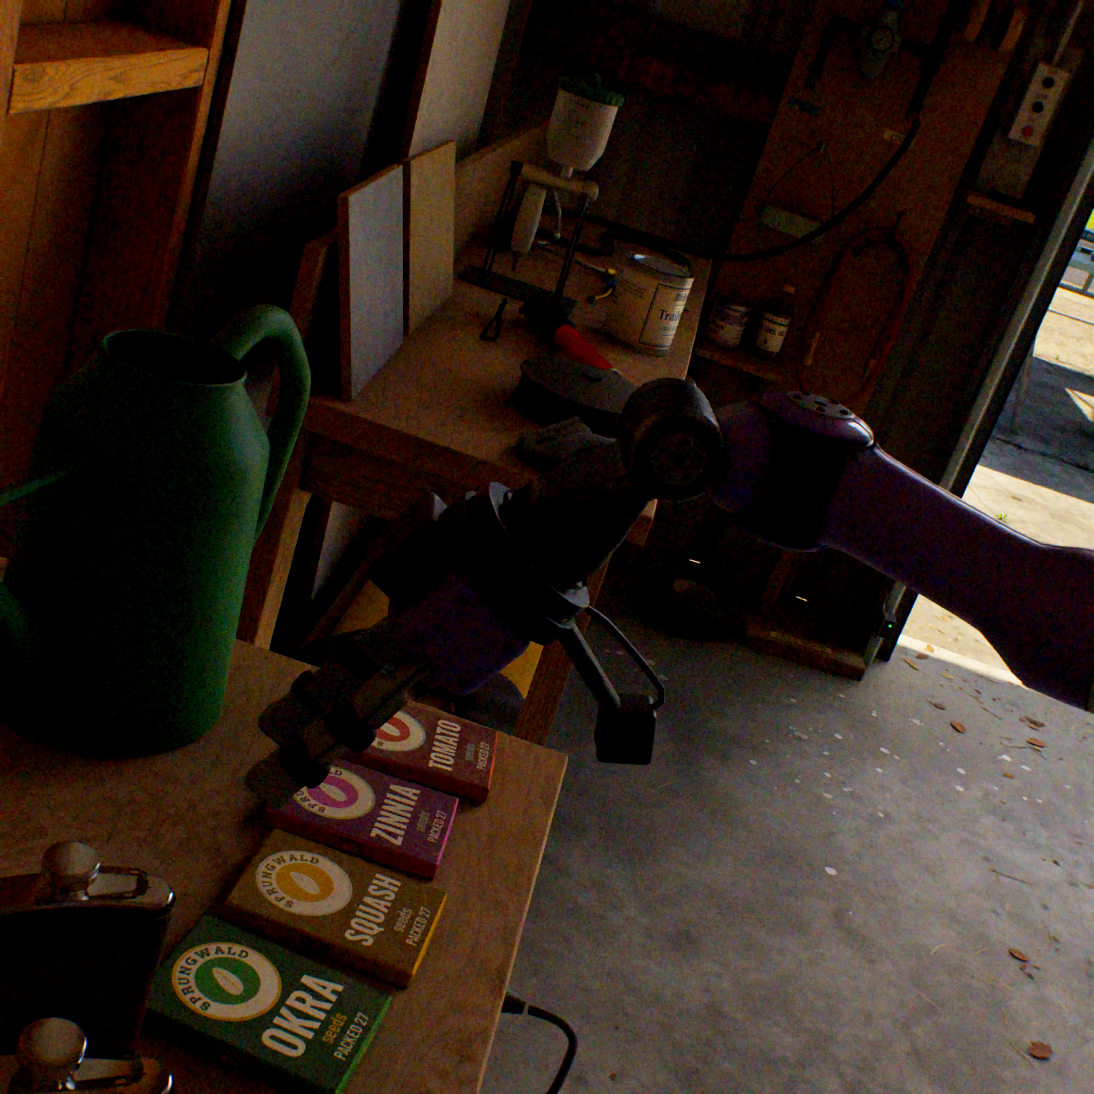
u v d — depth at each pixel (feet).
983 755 11.221
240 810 3.046
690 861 8.663
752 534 1.871
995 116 11.383
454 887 3.028
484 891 3.046
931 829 9.912
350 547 8.890
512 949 2.905
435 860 3.024
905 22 10.529
